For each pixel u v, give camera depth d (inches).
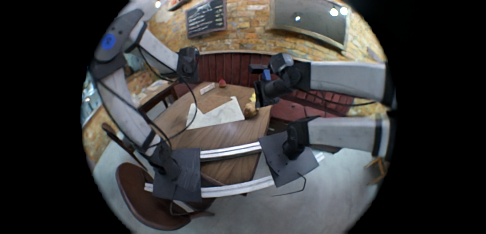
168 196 7.12
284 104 42.49
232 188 9.16
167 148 7.87
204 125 18.05
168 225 4.09
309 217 17.47
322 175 30.45
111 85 2.05
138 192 6.14
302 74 6.47
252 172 11.63
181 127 17.72
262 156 42.65
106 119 32.40
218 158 12.80
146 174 12.04
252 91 28.09
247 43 42.46
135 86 62.04
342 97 31.05
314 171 33.16
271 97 12.72
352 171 24.68
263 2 23.35
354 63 2.28
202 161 12.66
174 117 20.03
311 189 27.07
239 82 52.27
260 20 31.24
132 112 4.20
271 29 32.72
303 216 18.79
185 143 14.96
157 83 40.67
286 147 11.25
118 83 2.60
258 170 37.61
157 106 76.69
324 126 5.76
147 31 3.34
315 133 6.67
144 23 2.47
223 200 28.00
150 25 41.88
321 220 13.90
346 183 21.66
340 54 23.61
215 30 39.43
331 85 4.46
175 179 8.51
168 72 8.66
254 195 29.49
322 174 30.83
